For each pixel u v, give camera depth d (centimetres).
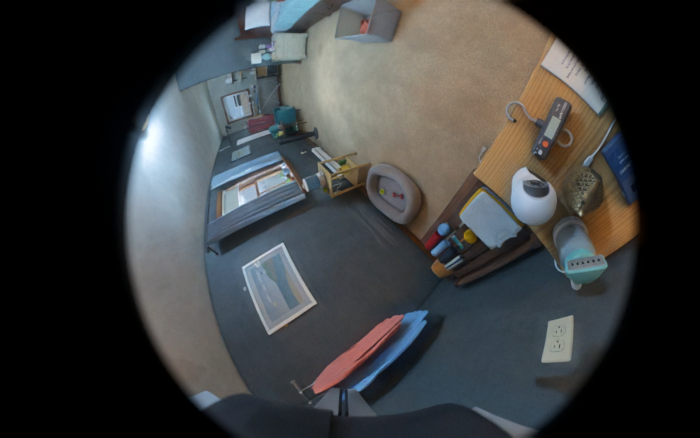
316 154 238.4
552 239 20.4
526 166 20.3
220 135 238.8
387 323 77.5
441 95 74.3
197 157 112.9
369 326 108.6
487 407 11.6
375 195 176.6
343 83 127.1
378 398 37.1
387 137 132.4
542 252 36.4
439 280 147.7
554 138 11.6
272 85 267.2
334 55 105.4
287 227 146.7
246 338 71.7
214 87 132.3
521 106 14.5
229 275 96.6
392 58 75.3
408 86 85.6
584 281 7.9
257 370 58.8
